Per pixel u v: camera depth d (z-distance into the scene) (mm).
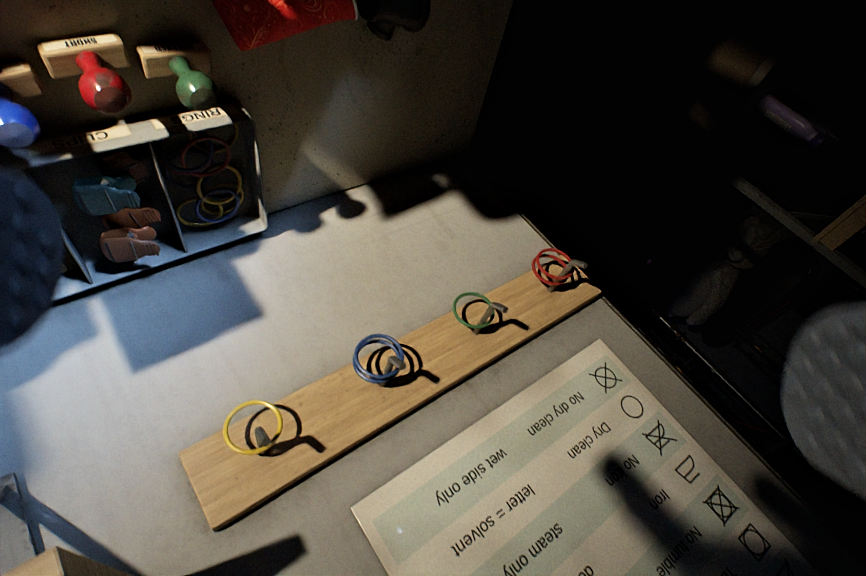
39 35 376
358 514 467
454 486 500
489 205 773
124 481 448
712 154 1763
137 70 436
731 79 1596
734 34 1540
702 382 4532
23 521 407
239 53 479
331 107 596
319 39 519
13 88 374
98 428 469
